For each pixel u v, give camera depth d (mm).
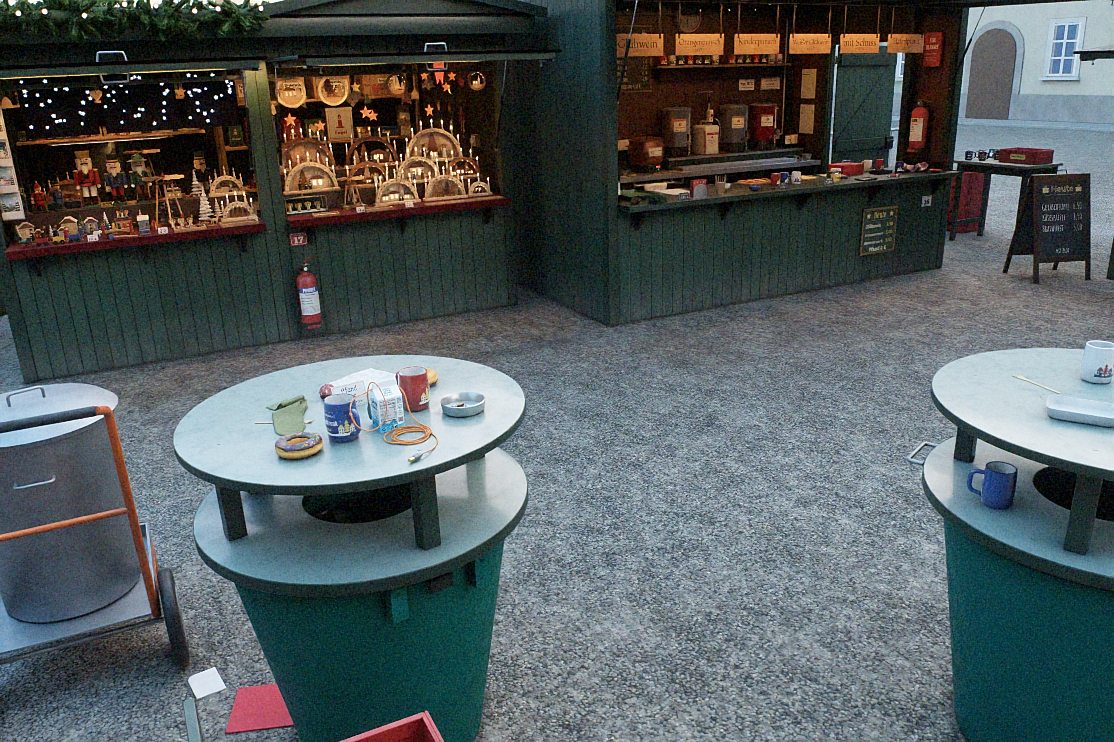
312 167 6309
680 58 8271
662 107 8470
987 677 2125
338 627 1932
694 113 8661
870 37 7021
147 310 5734
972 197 9319
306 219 5897
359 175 6537
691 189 6232
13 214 5274
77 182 5709
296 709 2159
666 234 6313
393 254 6424
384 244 6370
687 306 6592
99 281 5546
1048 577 1863
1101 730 1964
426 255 6547
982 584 2040
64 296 5474
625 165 8431
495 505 2127
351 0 5580
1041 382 2143
